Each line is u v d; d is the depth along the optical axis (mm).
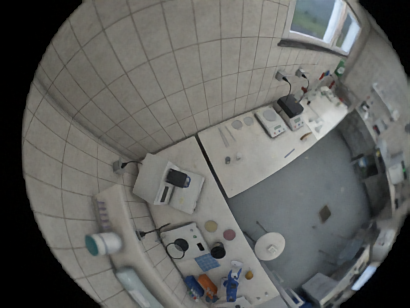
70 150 273
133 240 282
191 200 765
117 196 350
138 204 721
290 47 614
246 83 825
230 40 477
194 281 531
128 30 226
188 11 273
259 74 787
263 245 895
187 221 787
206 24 359
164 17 257
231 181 911
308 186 1675
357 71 1109
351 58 911
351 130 1605
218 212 818
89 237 148
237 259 651
